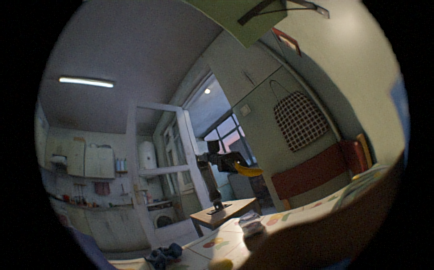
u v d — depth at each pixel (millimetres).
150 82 1541
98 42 524
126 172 1836
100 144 1632
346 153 326
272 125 770
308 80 555
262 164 793
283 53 613
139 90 1555
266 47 763
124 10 430
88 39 361
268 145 778
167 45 1157
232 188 3074
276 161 724
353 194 113
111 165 1478
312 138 545
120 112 1695
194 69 1469
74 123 1021
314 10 94
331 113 479
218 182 2883
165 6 668
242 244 208
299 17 167
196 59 1540
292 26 243
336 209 50
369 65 57
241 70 986
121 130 2108
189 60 1511
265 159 782
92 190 1007
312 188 481
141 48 1007
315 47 229
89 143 1390
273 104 773
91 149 1237
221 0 153
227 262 115
